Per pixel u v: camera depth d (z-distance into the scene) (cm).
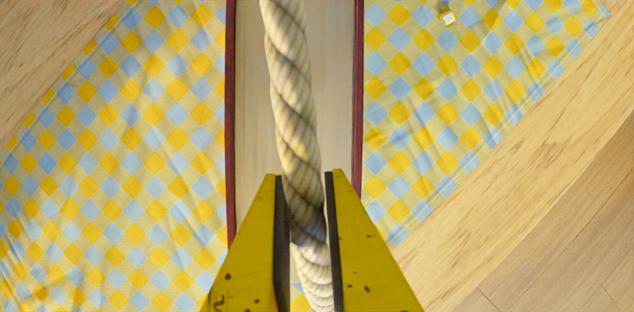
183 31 37.0
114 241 38.2
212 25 37.0
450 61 37.5
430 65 37.5
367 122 37.8
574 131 38.3
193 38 37.1
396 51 37.4
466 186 38.5
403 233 38.5
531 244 112.8
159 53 37.1
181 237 38.3
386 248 10.2
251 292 9.5
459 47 37.4
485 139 38.0
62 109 37.3
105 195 37.9
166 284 38.5
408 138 37.9
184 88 37.4
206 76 37.3
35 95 37.4
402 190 38.2
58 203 37.9
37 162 37.6
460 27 37.3
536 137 38.3
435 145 38.0
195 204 38.1
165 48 37.1
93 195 37.9
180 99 37.4
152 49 37.1
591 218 112.7
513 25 37.4
